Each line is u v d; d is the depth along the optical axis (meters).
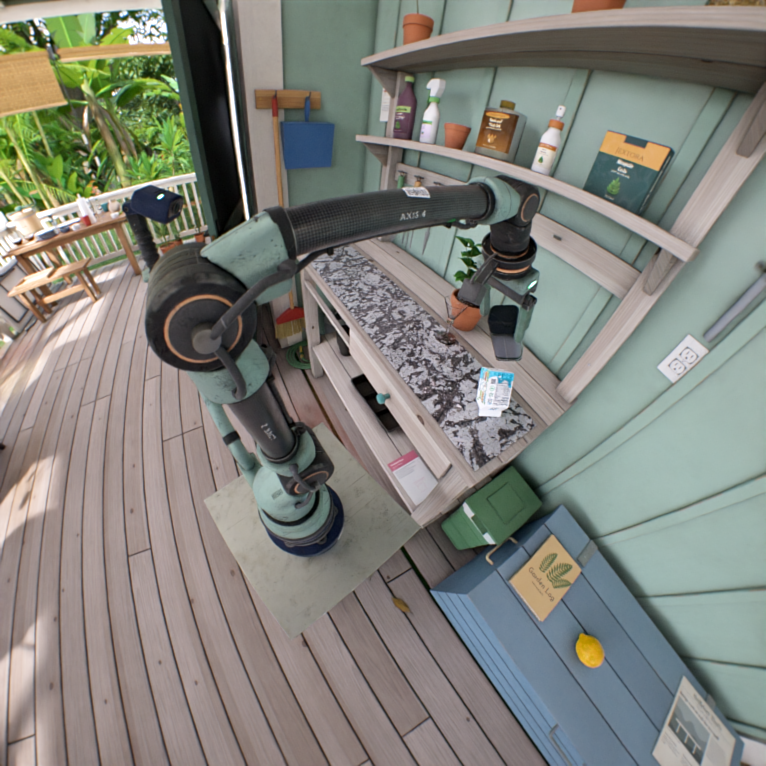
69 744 0.365
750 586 0.332
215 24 0.653
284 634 0.840
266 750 0.534
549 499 0.959
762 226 0.236
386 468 1.123
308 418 1.560
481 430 0.605
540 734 0.508
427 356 0.743
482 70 0.527
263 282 0.121
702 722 0.312
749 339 0.303
